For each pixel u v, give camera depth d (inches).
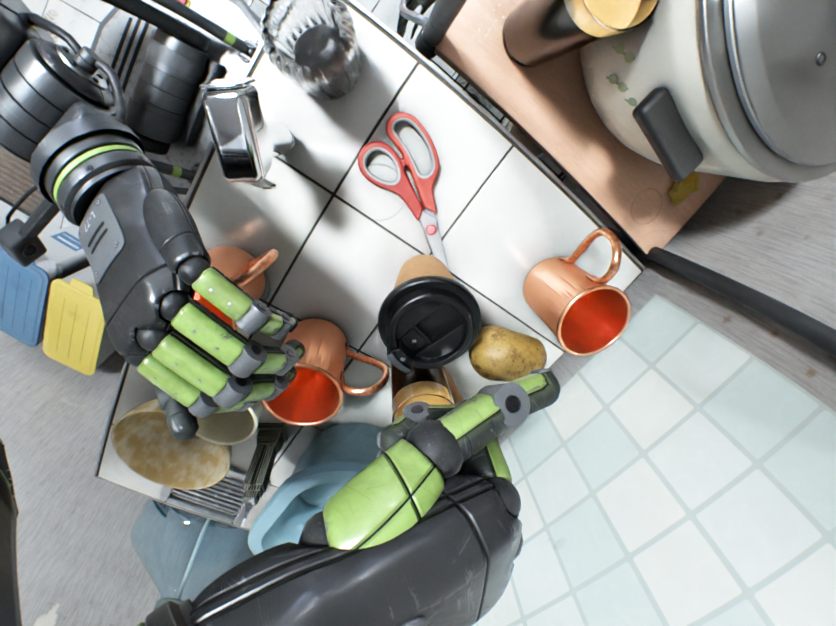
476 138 12.83
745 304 11.28
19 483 23.30
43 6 27.74
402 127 12.35
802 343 10.03
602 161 13.78
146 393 16.35
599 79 10.40
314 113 11.75
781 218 12.40
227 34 23.99
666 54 7.49
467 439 4.56
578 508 14.06
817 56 5.80
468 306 11.29
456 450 4.42
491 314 16.65
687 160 8.94
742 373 11.33
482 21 10.97
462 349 11.68
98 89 6.79
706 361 12.67
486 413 4.78
